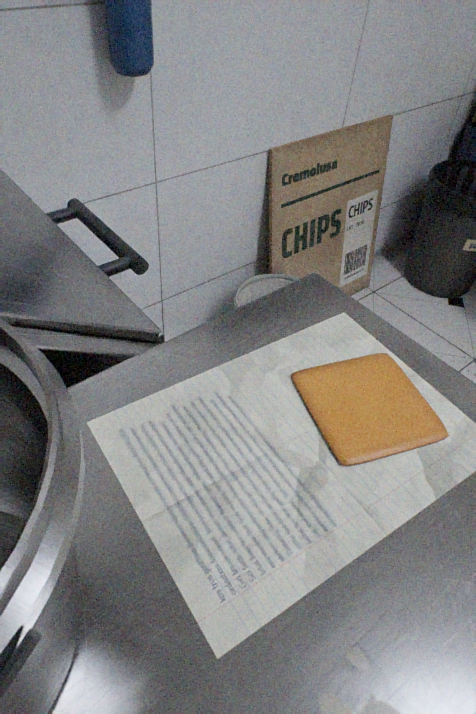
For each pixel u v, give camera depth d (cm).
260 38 111.8
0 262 47.6
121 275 126.6
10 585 12.6
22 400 20.5
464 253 177.5
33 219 63.8
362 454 33.2
